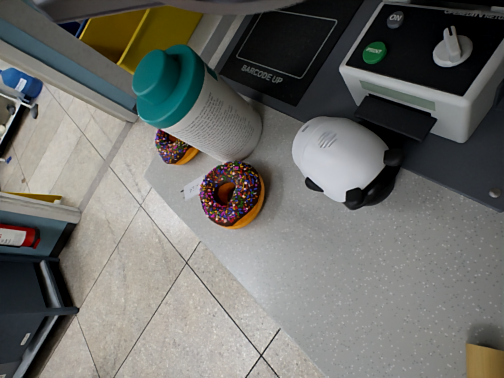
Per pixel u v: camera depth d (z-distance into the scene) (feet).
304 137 1.071
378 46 0.931
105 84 7.086
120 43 2.581
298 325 1.160
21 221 7.378
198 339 4.979
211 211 1.377
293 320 1.176
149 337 5.631
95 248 7.493
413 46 0.882
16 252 7.676
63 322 7.443
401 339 0.959
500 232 0.889
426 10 0.888
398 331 0.969
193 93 1.119
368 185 0.932
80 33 2.495
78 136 9.828
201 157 1.735
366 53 0.949
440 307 0.924
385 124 1.004
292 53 1.511
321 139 0.992
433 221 0.995
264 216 1.381
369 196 0.943
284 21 1.603
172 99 1.133
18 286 6.905
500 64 0.763
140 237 6.578
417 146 1.066
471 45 0.781
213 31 1.998
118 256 6.856
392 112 1.001
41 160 11.154
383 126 1.008
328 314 1.107
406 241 1.024
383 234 1.072
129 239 6.787
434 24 0.863
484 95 0.814
